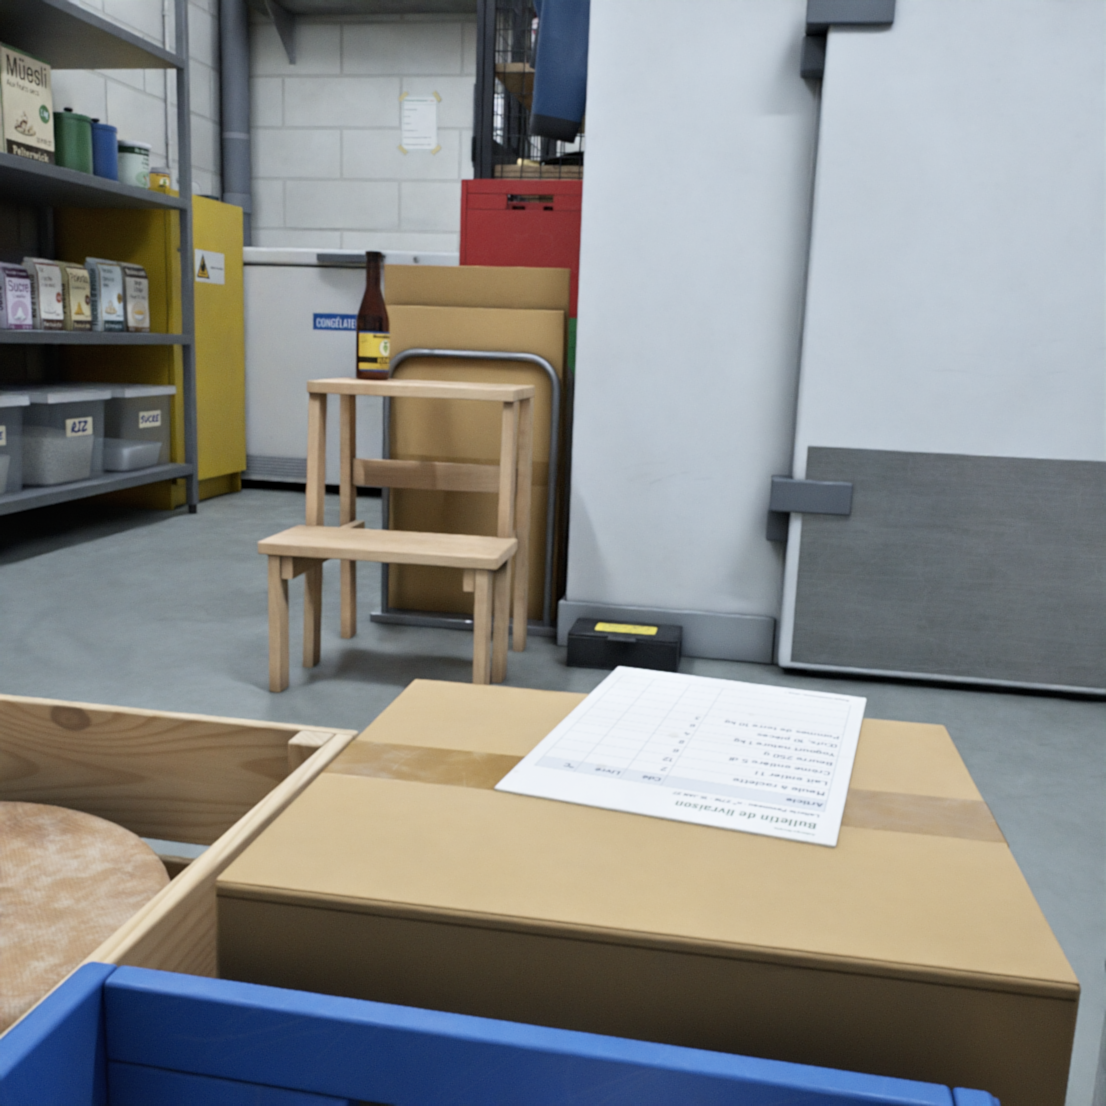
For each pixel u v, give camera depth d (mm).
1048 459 1896
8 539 3061
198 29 4395
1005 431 1902
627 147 2018
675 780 518
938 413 1917
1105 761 1677
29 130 2766
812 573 2003
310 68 4574
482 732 576
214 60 4534
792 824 475
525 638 2168
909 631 1990
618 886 418
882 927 396
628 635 2042
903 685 2024
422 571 2336
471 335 2195
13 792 734
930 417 1920
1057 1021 368
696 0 1953
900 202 1869
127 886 599
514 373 2197
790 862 443
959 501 1935
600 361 2094
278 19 4425
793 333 2022
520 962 396
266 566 2838
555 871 428
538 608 2309
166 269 3511
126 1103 388
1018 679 1970
